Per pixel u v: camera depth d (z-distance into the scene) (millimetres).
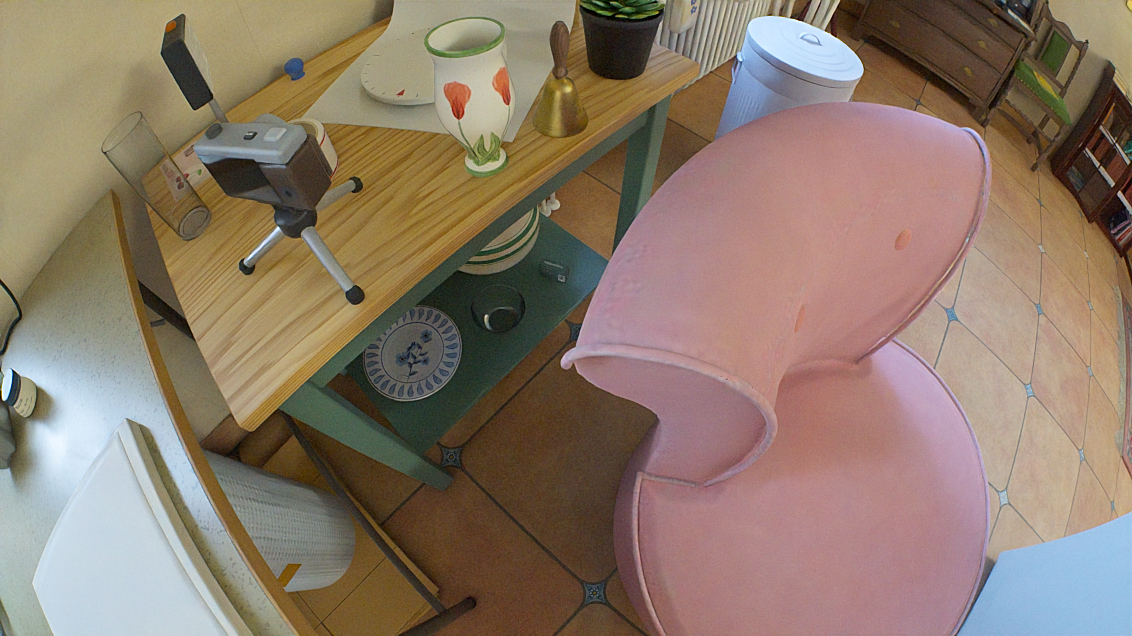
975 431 1010
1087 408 1005
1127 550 278
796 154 341
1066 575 466
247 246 409
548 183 544
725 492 545
